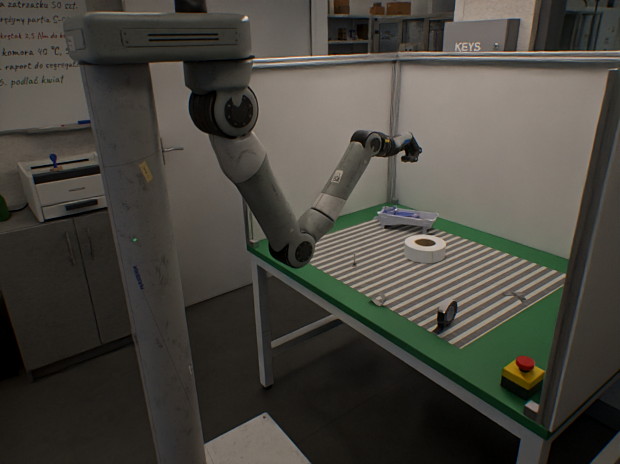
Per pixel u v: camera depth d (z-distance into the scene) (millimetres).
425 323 1385
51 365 2373
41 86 2326
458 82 1955
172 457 1139
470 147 1985
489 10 1945
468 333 1333
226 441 1564
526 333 1329
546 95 1681
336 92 2030
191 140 2640
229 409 2112
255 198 1087
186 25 811
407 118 2223
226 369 2373
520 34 1868
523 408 1061
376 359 2417
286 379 2291
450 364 1210
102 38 742
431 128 2124
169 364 1043
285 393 2199
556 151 1701
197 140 2662
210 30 836
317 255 1847
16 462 1875
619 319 1055
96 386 2280
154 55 795
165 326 1008
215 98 932
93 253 2251
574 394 1014
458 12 2058
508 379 1107
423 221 1992
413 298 1521
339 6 10140
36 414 2117
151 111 872
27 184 2132
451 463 1816
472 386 1142
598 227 818
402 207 2357
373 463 1824
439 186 2168
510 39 1851
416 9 12143
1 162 2326
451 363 1213
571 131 1643
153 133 883
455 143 2040
